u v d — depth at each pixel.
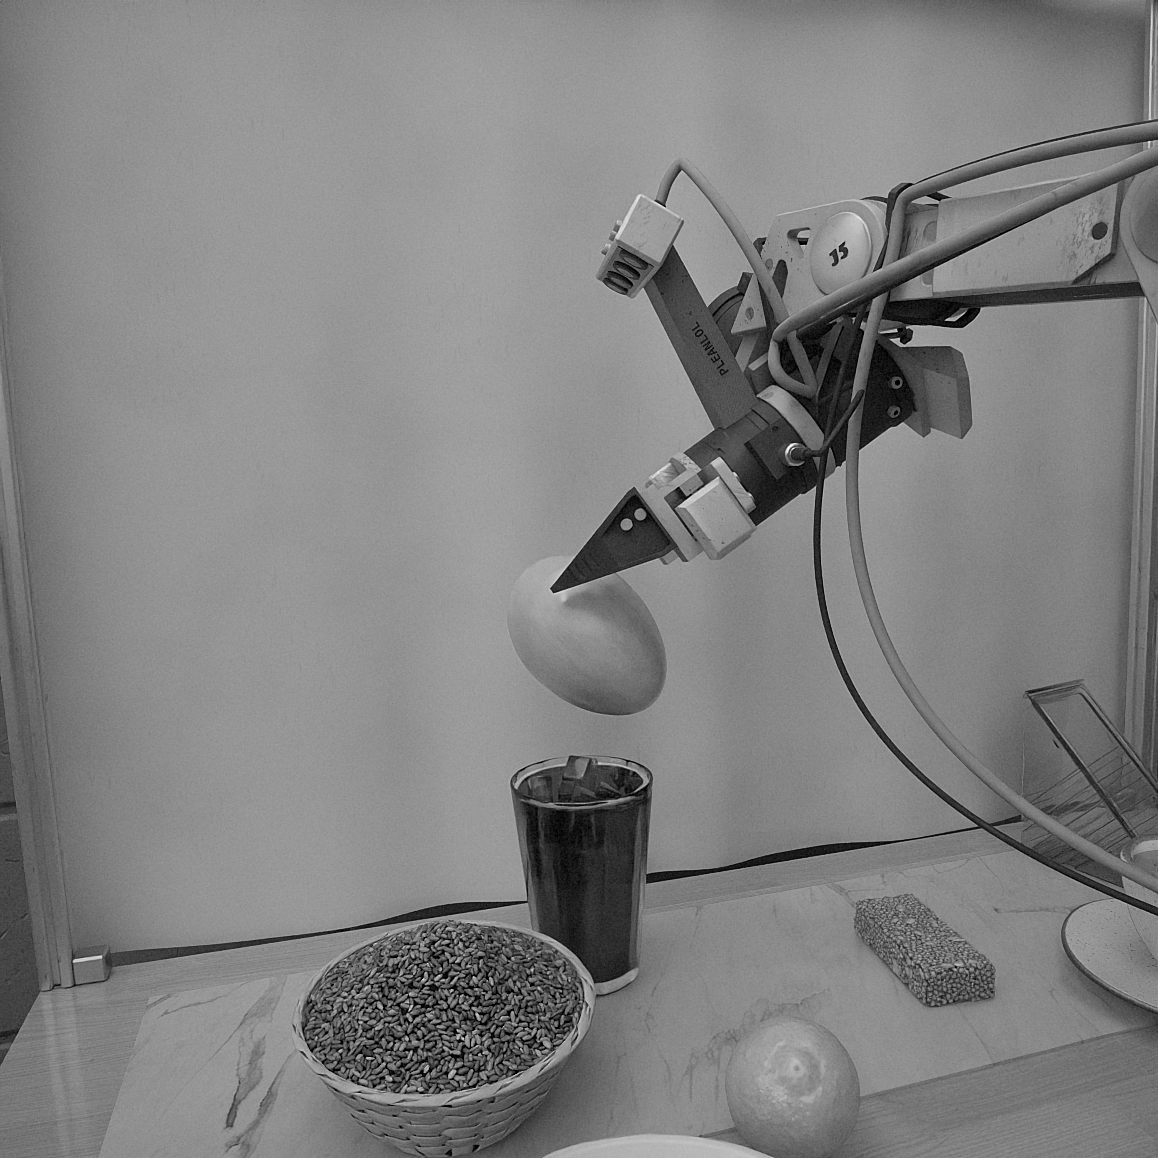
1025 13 0.738
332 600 0.640
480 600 0.670
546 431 0.665
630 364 0.685
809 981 0.572
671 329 0.480
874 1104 0.463
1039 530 0.800
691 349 0.472
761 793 0.754
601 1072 0.493
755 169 0.694
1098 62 0.766
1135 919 0.548
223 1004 0.569
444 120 0.629
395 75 0.620
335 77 0.607
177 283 0.594
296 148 0.603
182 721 0.626
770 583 0.737
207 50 0.583
